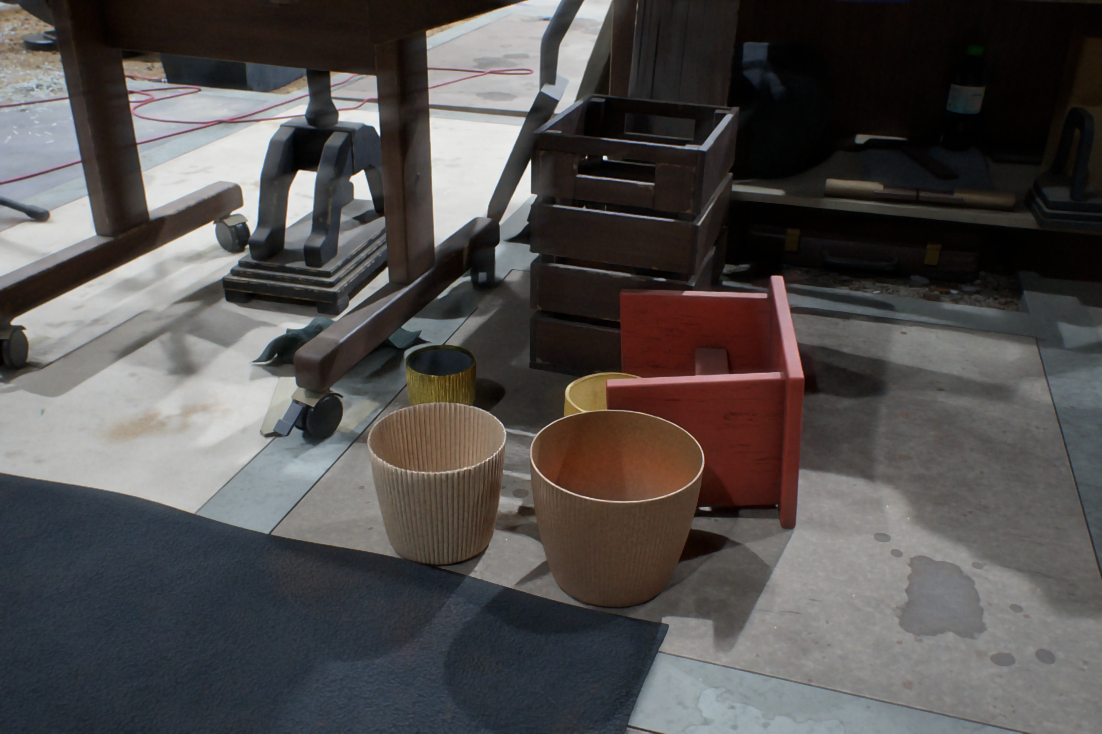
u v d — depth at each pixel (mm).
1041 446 1389
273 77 3352
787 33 2227
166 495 1244
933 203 1845
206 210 1876
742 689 979
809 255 2002
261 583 1092
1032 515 1245
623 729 923
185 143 2638
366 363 1565
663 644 1031
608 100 1601
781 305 1292
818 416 1448
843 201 1853
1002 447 1385
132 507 1210
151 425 1389
